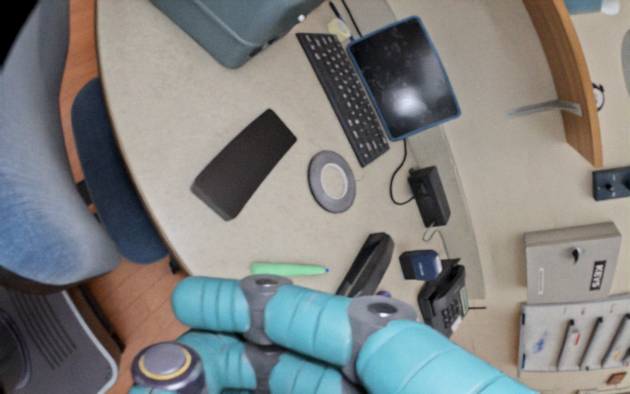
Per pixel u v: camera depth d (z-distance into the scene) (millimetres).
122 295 468
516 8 298
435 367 50
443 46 435
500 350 926
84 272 66
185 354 68
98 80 185
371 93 455
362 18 450
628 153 323
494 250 679
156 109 148
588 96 222
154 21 118
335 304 84
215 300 79
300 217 294
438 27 410
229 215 196
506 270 694
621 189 356
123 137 122
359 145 400
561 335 685
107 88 97
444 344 61
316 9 347
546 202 518
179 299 73
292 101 296
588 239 434
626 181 339
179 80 164
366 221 408
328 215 336
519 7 293
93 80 175
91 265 74
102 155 229
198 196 184
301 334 77
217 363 82
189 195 182
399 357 57
